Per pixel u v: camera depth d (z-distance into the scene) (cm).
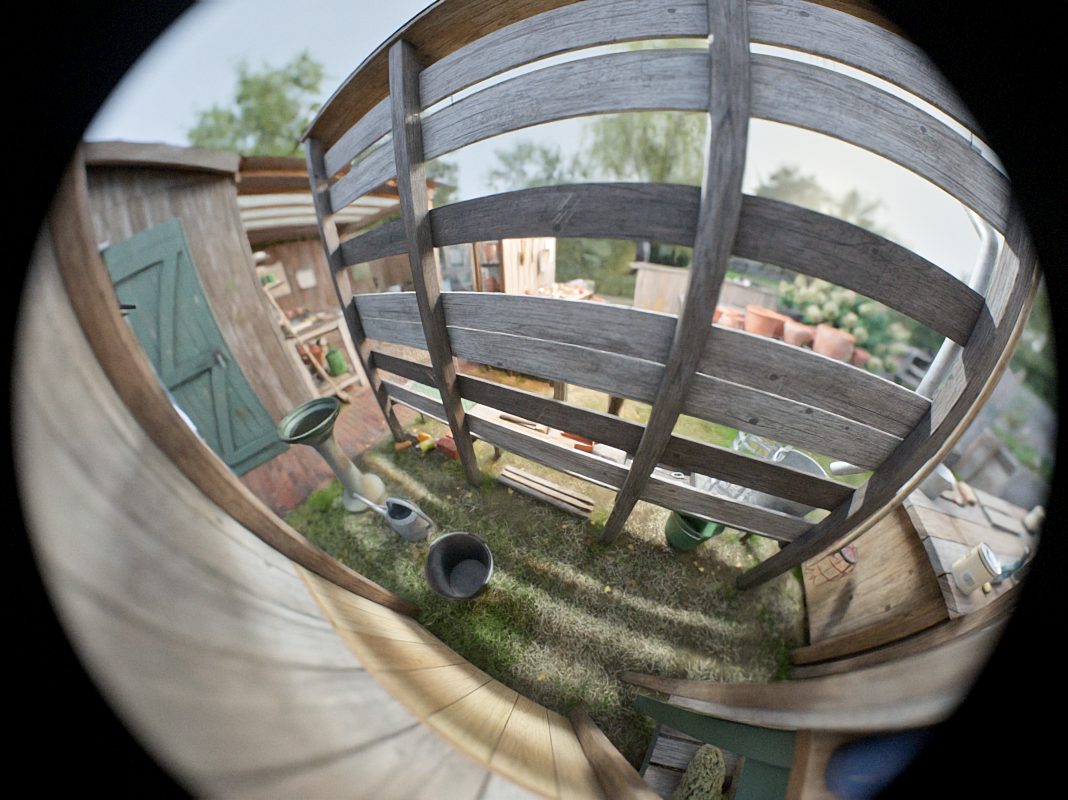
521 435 104.3
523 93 35.1
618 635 76.6
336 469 110.9
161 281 53.5
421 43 29.2
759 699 14.5
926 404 21.8
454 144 48.8
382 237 80.1
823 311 192.1
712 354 51.4
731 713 16.5
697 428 181.3
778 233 31.0
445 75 35.9
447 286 369.0
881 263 20.4
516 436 106.4
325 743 6.5
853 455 39.5
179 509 13.0
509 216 56.1
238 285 107.8
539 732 31.5
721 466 65.2
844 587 45.8
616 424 77.2
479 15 22.7
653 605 85.3
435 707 24.0
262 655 10.2
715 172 27.6
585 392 231.0
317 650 18.2
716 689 22.9
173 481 14.4
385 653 32.5
